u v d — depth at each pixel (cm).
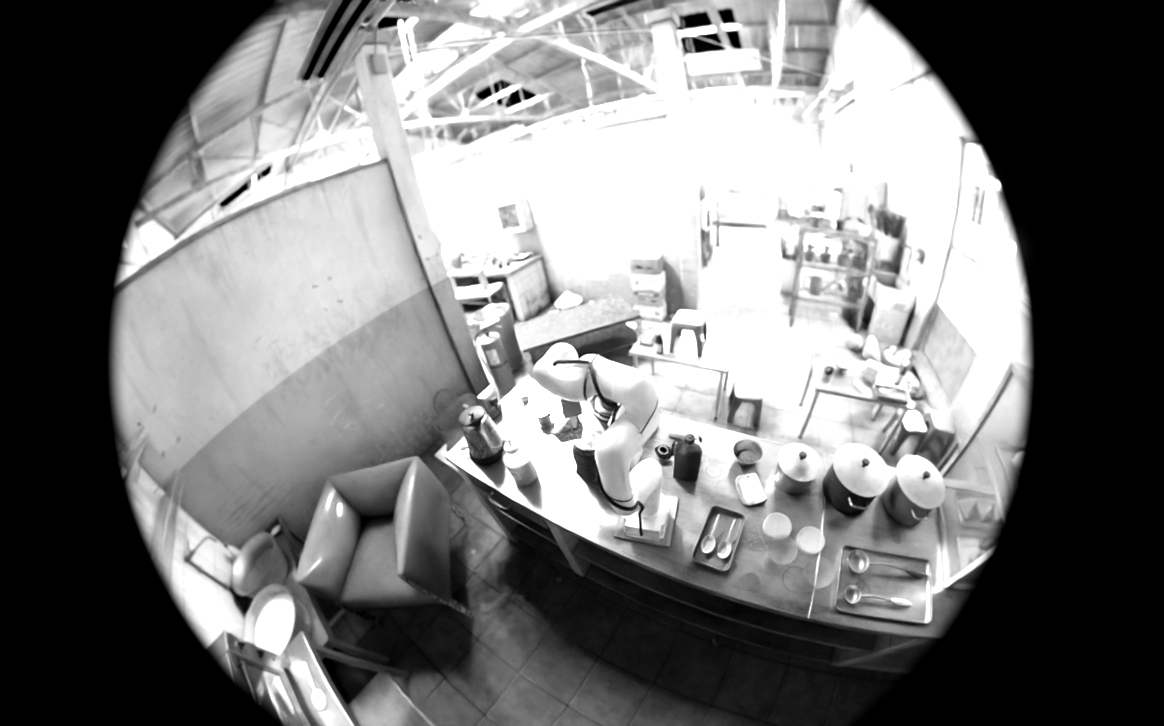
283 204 126.4
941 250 146.9
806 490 81.5
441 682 101.7
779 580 62.1
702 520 85.1
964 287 270.2
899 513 57.3
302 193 134.6
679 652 104.2
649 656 106.0
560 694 96.2
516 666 110.0
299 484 160.3
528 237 428.7
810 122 580.8
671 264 337.7
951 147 97.9
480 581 153.2
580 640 119.0
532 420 139.9
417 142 948.0
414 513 124.4
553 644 118.8
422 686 98.5
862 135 298.2
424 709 87.4
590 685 98.5
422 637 123.3
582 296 438.0
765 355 274.2
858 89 259.6
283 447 150.4
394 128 168.0
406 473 142.3
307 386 163.6
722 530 80.3
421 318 234.8
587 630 123.1
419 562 110.1
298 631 75.3
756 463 96.4
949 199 121.1
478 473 118.7
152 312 69.3
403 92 609.8
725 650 98.5
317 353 167.3
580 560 129.4
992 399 37.2
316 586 96.2
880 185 252.9
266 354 136.9
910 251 204.7
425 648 117.8
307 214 141.8
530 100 791.1
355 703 72.6
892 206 242.1
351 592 108.2
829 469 78.1
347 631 121.0
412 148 940.2
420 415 248.2
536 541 160.0
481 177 407.3
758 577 65.1
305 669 50.6
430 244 222.3
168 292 76.6
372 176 171.4
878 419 174.5
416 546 113.7
